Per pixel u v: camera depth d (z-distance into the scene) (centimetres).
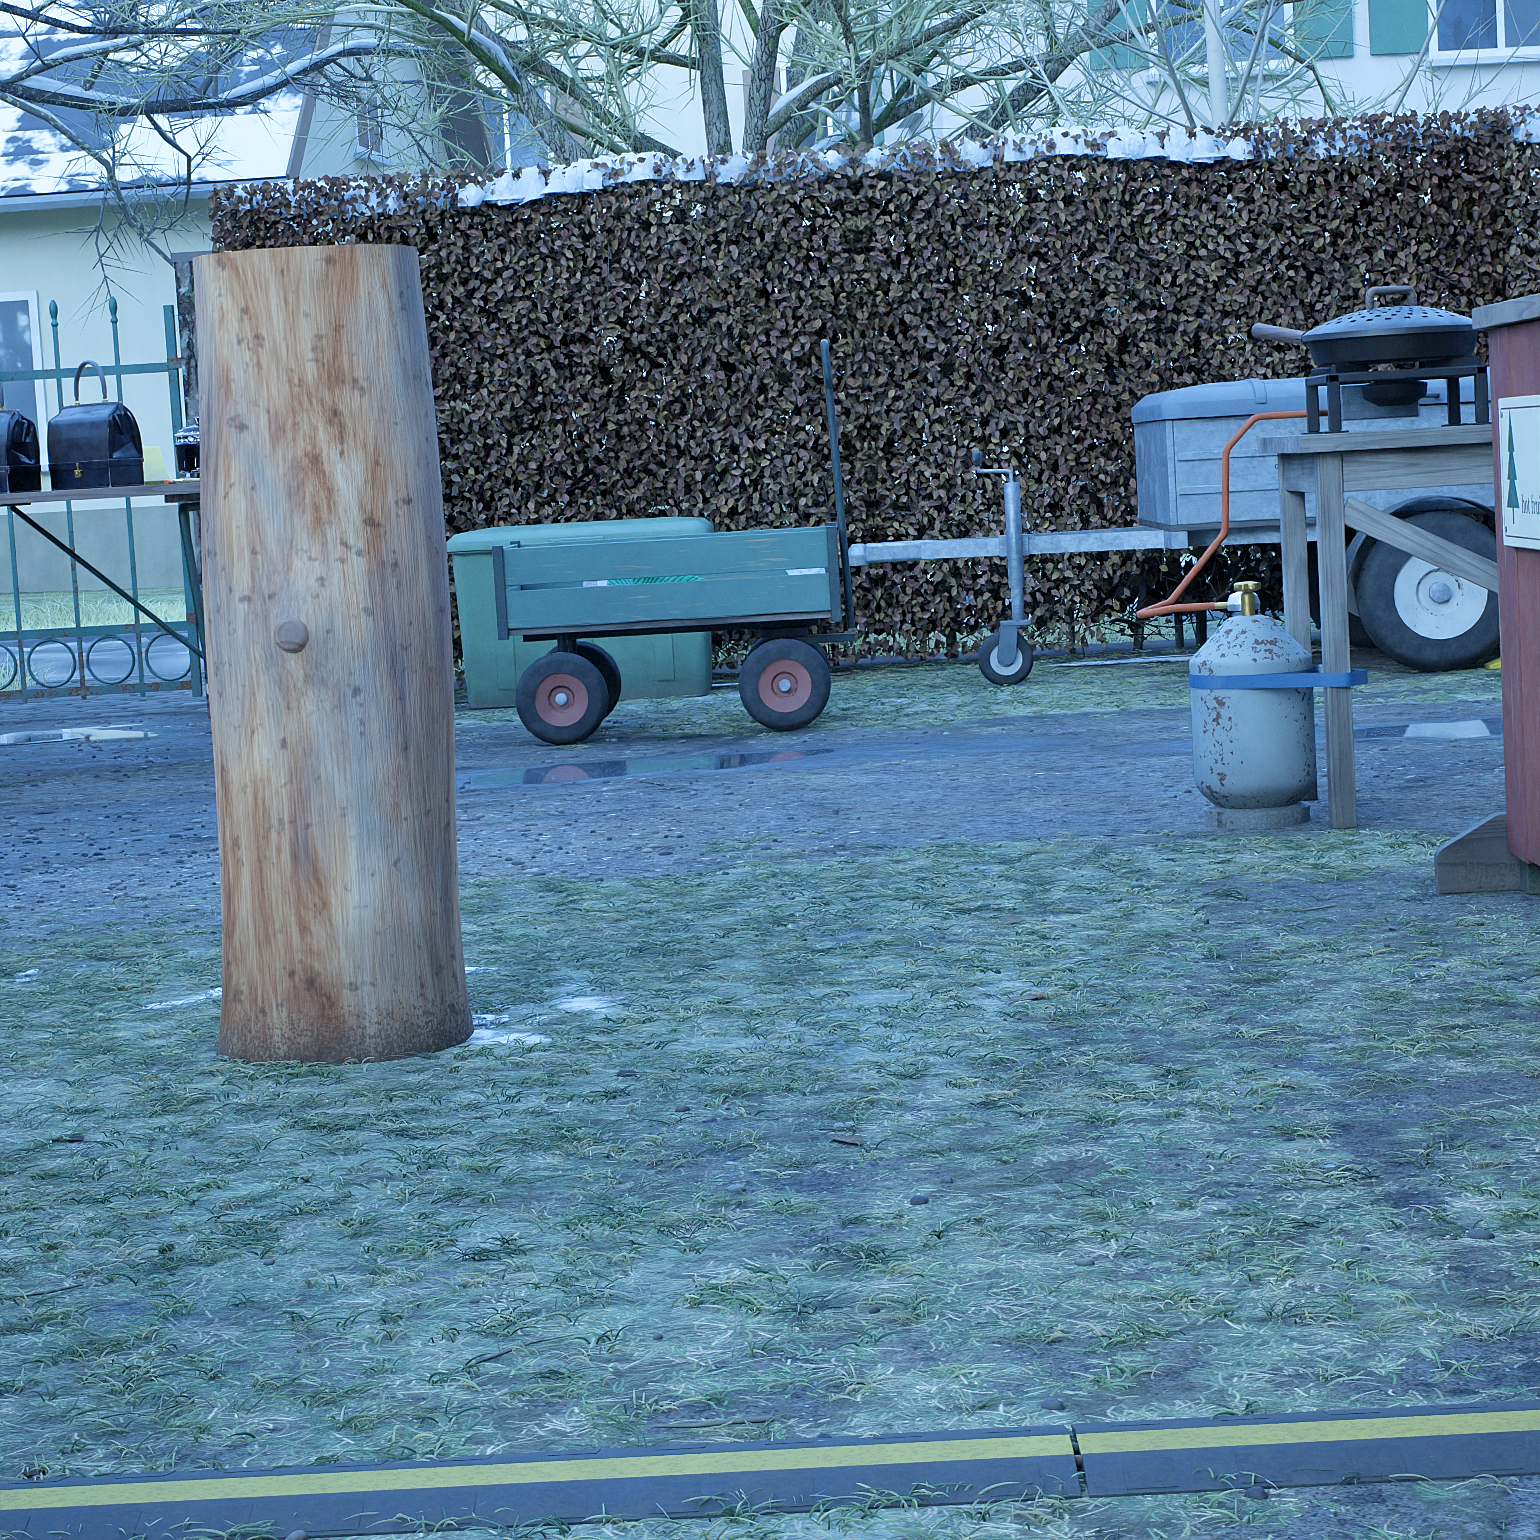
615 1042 419.3
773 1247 307.9
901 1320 277.5
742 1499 231.8
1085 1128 353.1
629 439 1109.4
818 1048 410.1
